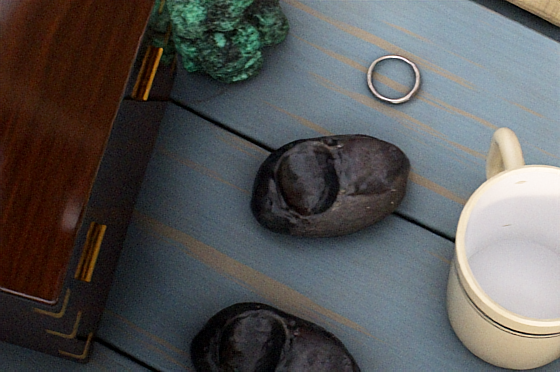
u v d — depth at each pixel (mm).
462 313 708
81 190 644
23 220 633
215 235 753
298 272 751
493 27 831
